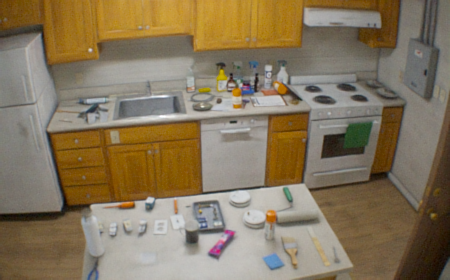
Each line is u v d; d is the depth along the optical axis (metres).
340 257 1.858
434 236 2.250
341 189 3.938
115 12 3.093
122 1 3.061
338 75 4.034
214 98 3.658
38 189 3.245
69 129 3.154
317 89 3.849
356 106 3.542
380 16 3.429
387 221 3.455
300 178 3.814
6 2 2.822
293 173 3.783
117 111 3.402
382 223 3.434
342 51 3.985
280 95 3.733
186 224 1.965
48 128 3.117
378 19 3.427
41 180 3.210
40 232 3.281
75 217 3.508
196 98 3.659
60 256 3.033
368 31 3.707
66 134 3.185
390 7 3.496
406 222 3.423
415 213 3.533
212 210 2.202
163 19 3.201
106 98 3.551
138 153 3.401
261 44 3.462
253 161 3.674
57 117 3.311
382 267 2.936
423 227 2.180
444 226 2.228
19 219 3.418
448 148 1.916
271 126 3.531
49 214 3.469
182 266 1.821
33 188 3.231
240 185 3.774
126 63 3.639
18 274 2.782
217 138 3.492
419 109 3.451
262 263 1.841
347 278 2.862
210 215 2.163
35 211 3.344
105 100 3.547
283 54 3.888
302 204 2.253
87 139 3.244
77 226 3.395
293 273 1.776
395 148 3.944
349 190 3.919
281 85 3.672
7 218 3.413
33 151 3.072
